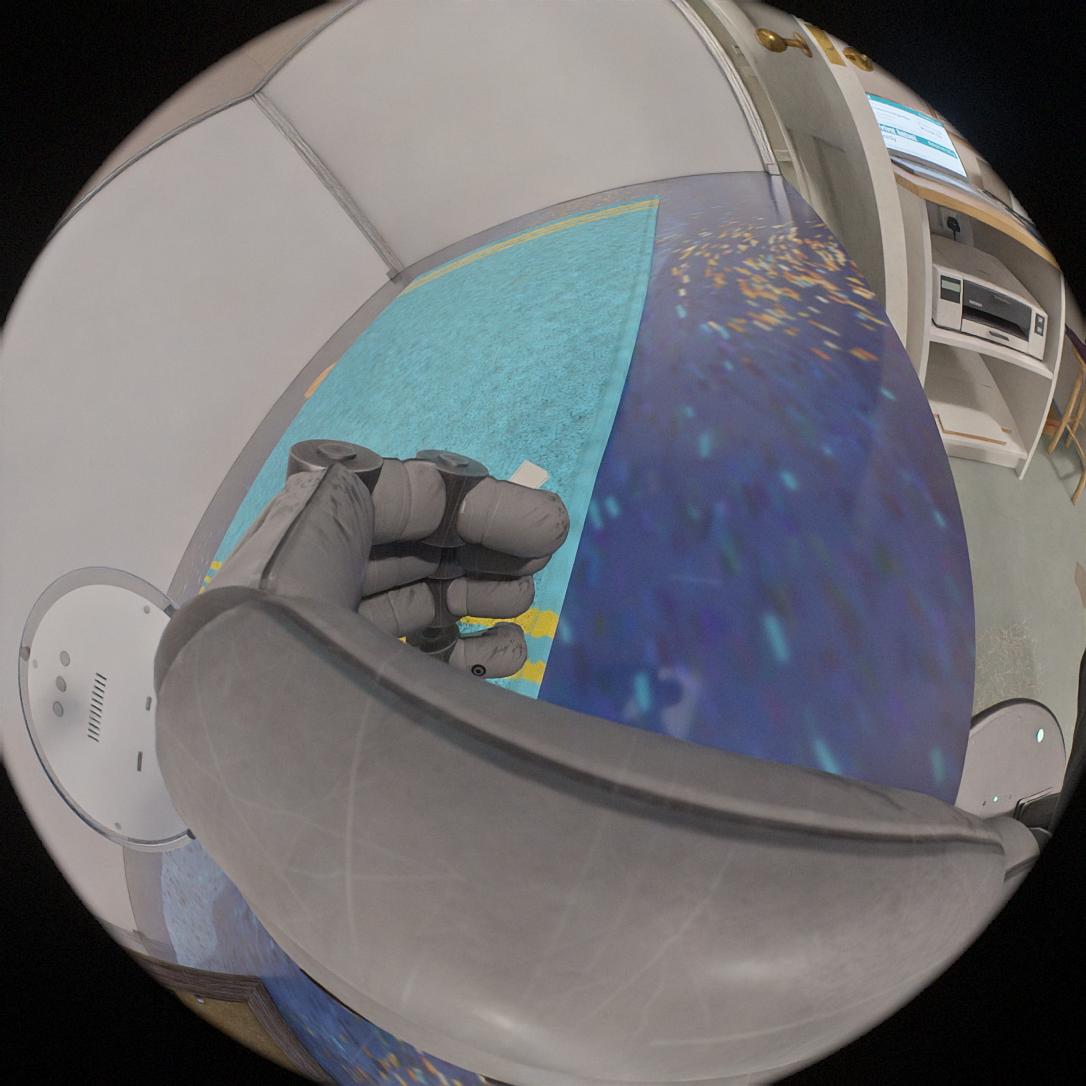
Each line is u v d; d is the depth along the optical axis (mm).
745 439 146
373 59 229
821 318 161
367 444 273
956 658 72
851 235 435
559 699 127
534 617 142
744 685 105
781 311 175
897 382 124
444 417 241
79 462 269
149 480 392
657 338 203
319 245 560
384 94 323
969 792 236
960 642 73
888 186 199
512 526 66
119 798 94
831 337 152
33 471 180
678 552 136
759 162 339
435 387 271
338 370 438
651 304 225
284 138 367
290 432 400
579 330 231
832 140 247
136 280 268
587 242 329
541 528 66
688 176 412
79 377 233
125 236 197
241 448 531
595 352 211
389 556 72
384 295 625
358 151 450
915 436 110
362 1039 54
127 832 86
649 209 337
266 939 101
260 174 377
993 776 216
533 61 264
